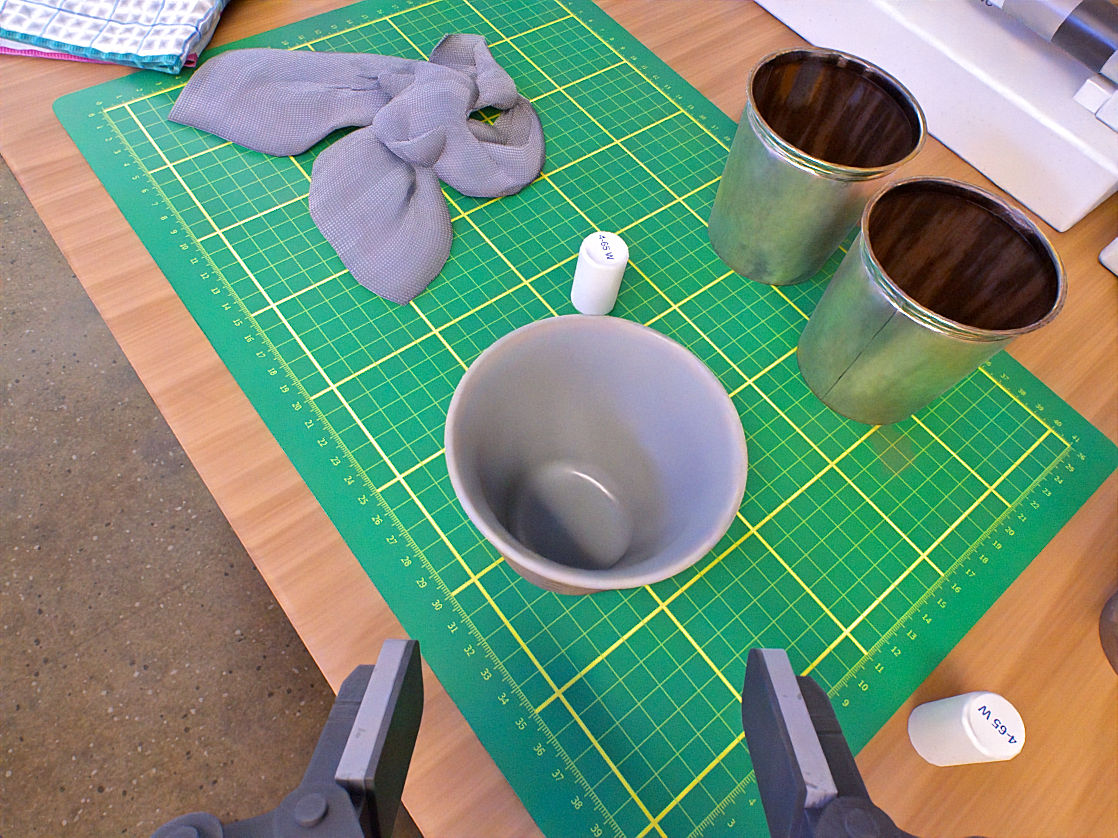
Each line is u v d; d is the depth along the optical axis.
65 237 0.318
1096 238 0.400
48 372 1.239
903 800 0.247
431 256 0.331
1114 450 0.326
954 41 0.397
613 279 0.306
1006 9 0.388
